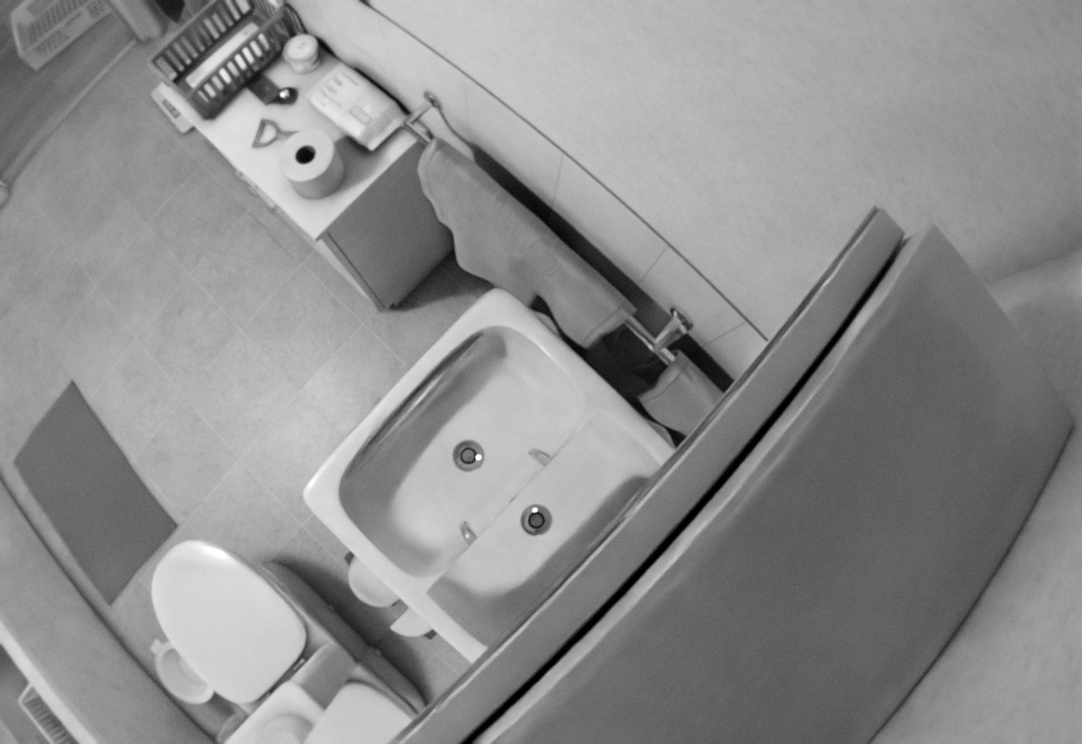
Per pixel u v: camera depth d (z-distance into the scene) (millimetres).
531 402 1373
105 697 1693
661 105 633
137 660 2035
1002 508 232
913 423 235
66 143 2173
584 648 235
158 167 2157
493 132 1040
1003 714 169
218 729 2018
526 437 1371
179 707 2023
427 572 1255
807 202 573
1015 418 235
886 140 418
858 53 370
